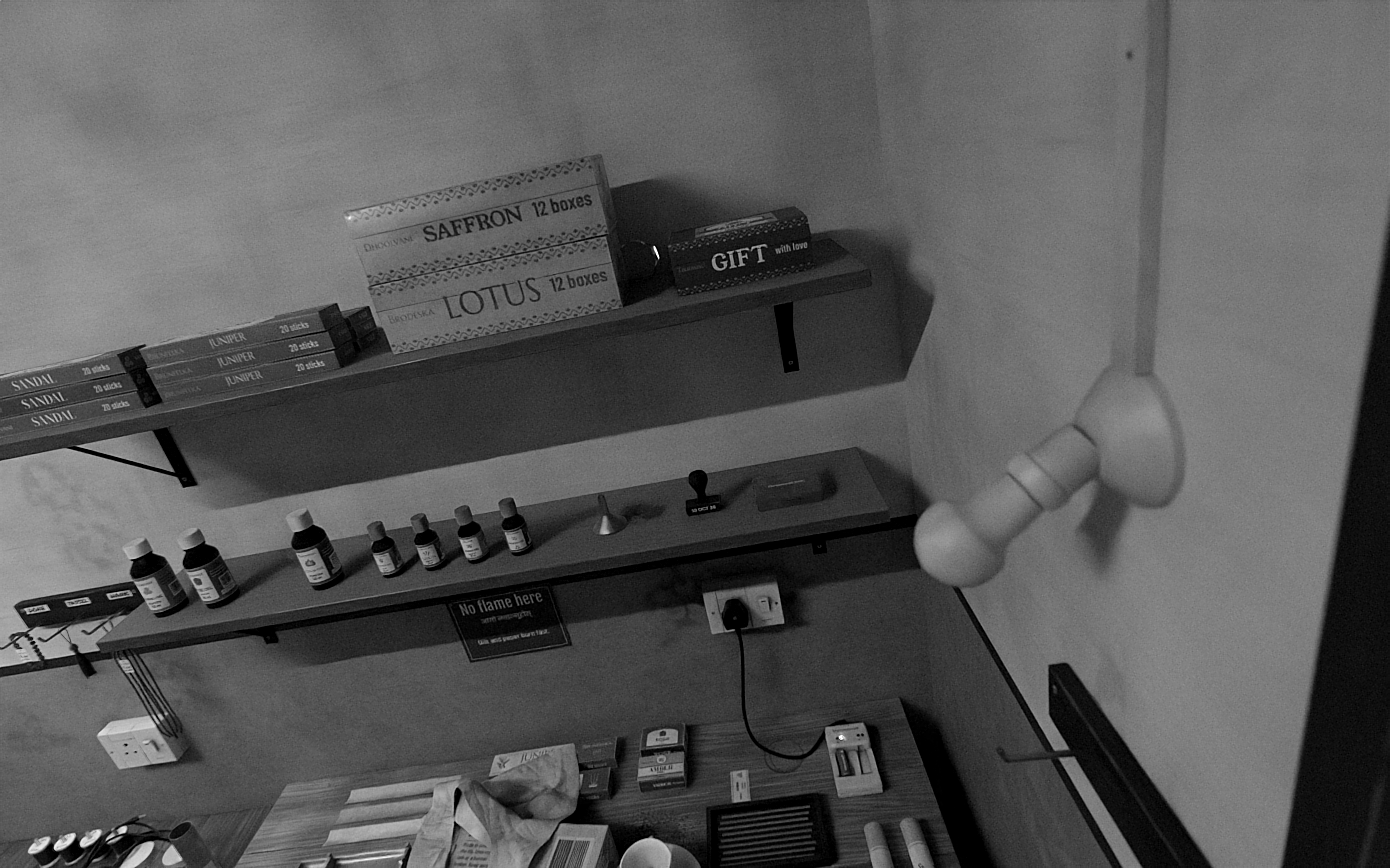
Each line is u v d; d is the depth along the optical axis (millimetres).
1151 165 369
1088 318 475
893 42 792
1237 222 325
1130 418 412
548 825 1075
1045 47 466
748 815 1114
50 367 864
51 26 895
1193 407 381
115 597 1213
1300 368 304
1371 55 247
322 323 823
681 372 1051
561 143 933
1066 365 520
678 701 1294
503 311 832
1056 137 473
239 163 952
